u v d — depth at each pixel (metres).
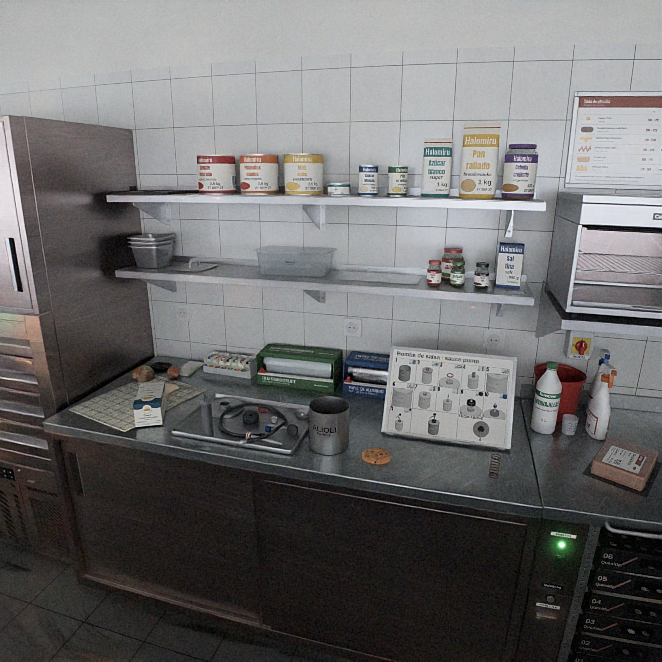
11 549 2.336
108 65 2.091
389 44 1.771
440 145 1.724
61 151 1.772
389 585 1.554
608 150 1.670
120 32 2.033
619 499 1.352
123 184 2.124
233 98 1.984
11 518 2.150
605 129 1.654
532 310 1.905
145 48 2.024
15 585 2.122
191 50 1.974
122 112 2.135
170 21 1.962
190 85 2.017
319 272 2.031
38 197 1.694
